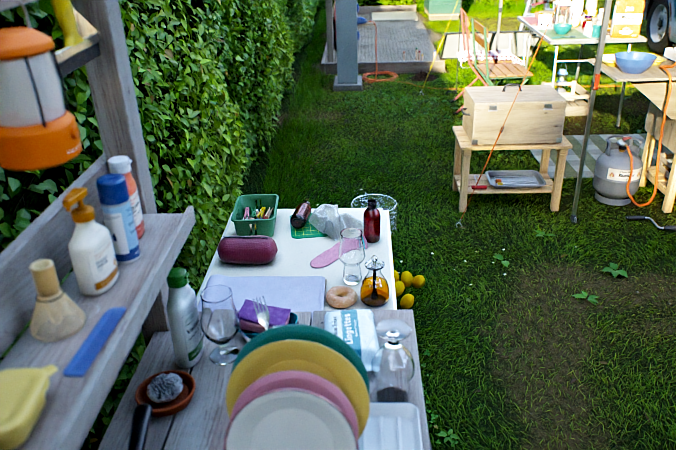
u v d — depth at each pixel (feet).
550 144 11.478
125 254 3.433
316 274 6.002
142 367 4.118
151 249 3.593
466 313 9.208
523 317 9.080
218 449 3.478
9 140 2.646
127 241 3.409
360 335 4.090
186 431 3.605
